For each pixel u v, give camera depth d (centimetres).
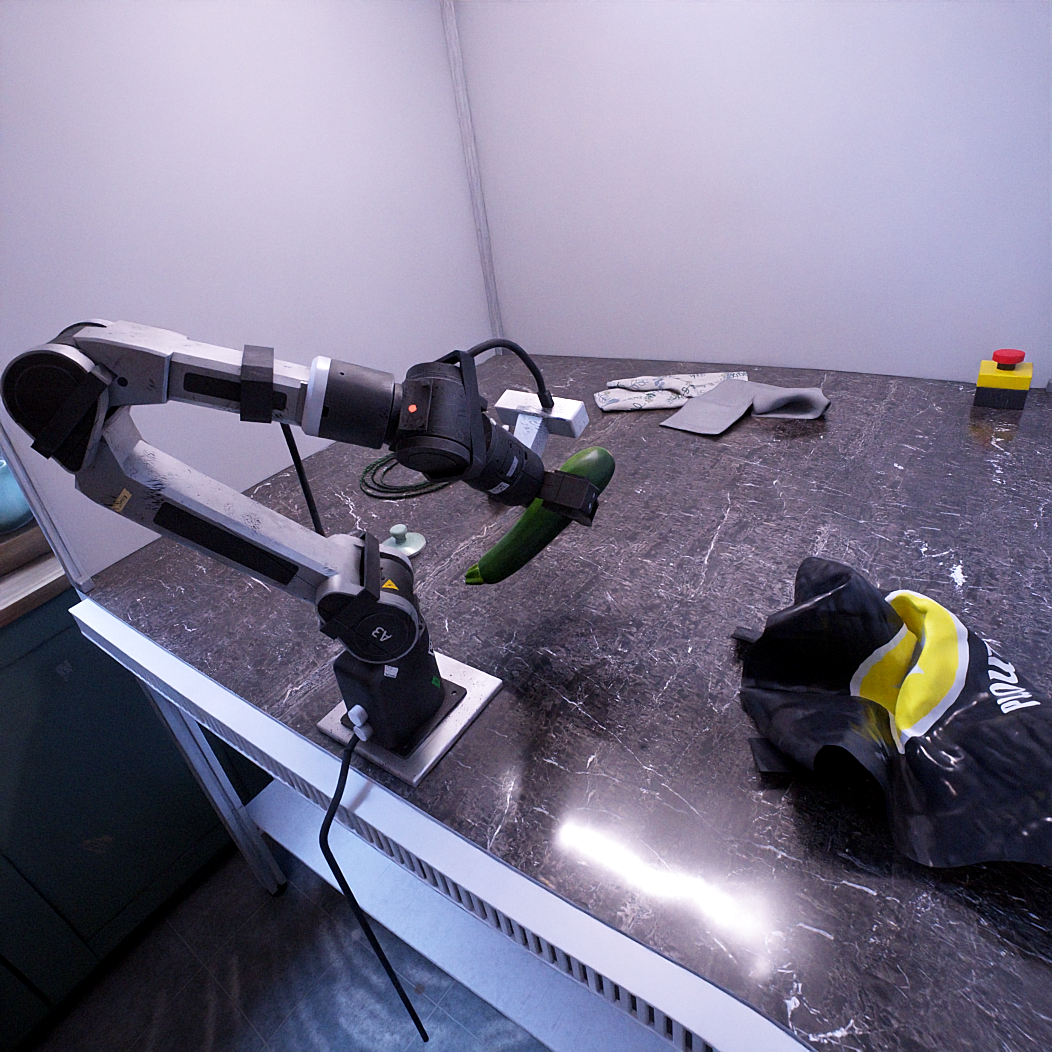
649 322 137.6
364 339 129.5
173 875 127.7
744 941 40.5
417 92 127.8
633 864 46.4
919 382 110.4
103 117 84.9
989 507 76.1
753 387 116.5
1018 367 97.0
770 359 126.5
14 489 103.6
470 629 71.7
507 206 144.2
